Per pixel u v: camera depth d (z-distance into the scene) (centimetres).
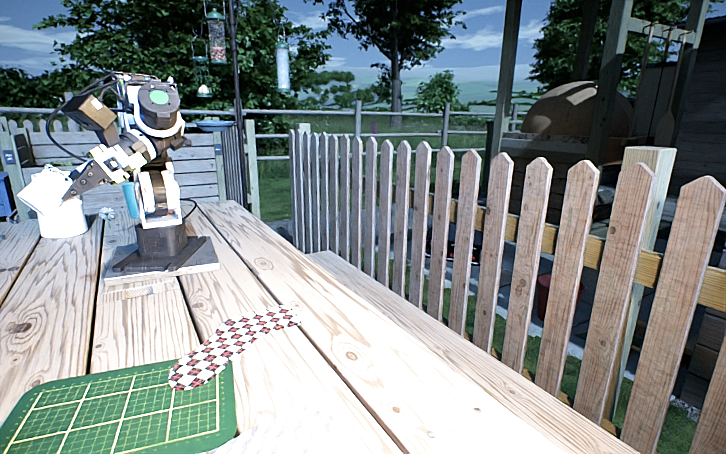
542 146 311.6
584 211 96.9
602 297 96.0
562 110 301.7
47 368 52.6
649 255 87.6
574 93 302.9
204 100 718.2
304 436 41.0
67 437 41.2
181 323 64.0
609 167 623.5
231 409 45.3
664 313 84.9
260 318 64.7
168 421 43.4
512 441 41.6
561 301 105.6
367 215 186.7
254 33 704.0
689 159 504.8
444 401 47.2
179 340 59.3
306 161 240.4
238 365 53.6
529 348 179.9
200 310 68.3
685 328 81.9
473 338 136.5
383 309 127.8
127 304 70.1
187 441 40.8
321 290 76.4
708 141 486.0
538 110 319.1
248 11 729.9
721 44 463.5
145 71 614.9
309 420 43.1
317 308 69.3
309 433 41.4
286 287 77.5
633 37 1194.0
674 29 285.1
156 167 89.0
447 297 234.6
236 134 376.7
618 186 89.3
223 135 428.4
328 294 74.7
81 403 46.0
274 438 40.6
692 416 144.0
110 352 56.2
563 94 307.5
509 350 123.4
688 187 78.2
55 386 48.8
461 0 1888.8
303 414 44.0
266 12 788.5
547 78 1500.2
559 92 312.1
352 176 194.0
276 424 42.6
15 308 68.3
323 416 43.7
